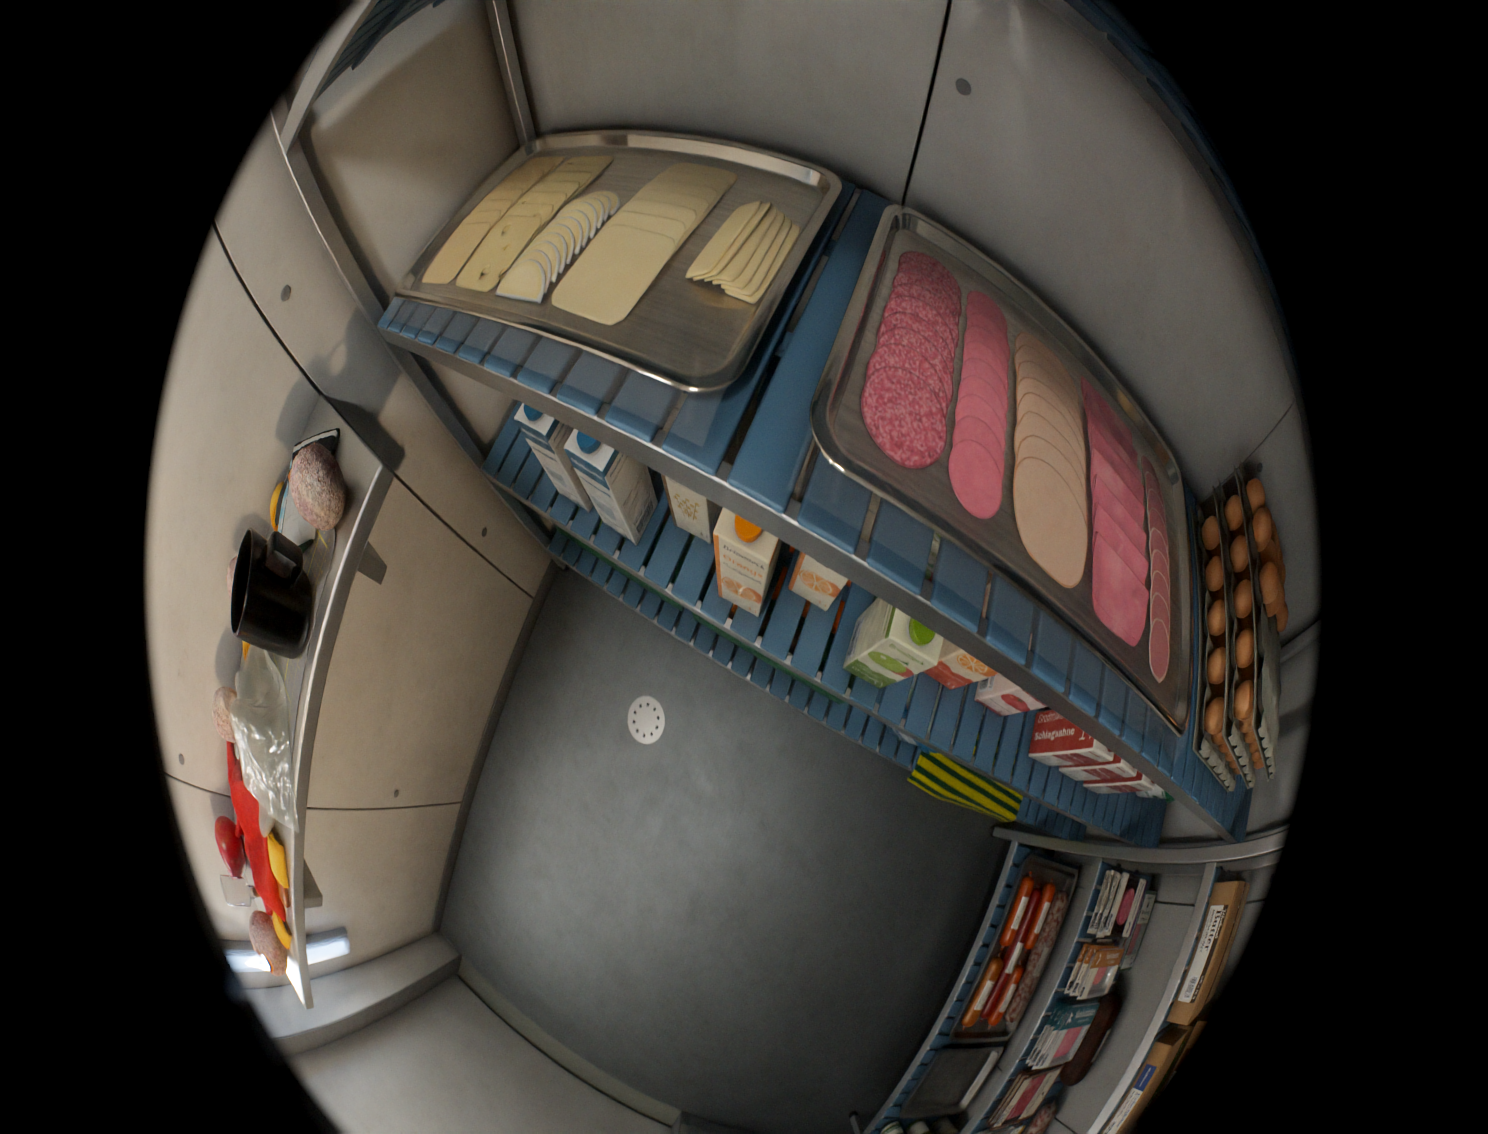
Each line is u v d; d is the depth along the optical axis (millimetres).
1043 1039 365
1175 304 183
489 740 1083
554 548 1074
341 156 152
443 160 336
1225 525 202
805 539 283
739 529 440
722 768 1099
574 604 1210
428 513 642
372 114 157
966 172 301
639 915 984
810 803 1074
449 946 872
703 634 1021
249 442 187
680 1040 867
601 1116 658
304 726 207
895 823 1052
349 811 501
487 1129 353
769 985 928
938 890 988
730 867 1028
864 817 1060
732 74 326
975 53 171
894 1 168
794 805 1073
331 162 140
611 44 306
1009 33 122
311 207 141
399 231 334
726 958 953
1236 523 178
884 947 948
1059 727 507
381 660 587
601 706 1137
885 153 341
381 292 356
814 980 929
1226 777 163
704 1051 856
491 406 725
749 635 636
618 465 506
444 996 708
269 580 163
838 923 978
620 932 966
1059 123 168
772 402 293
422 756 771
